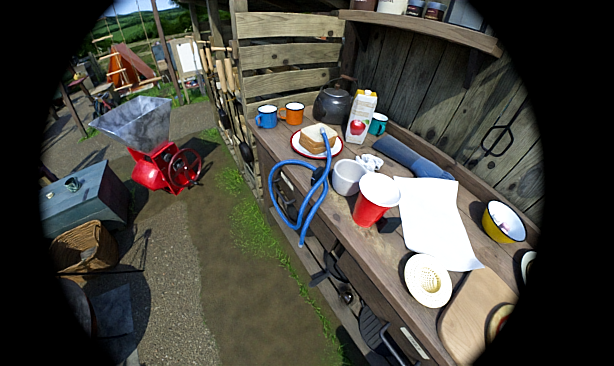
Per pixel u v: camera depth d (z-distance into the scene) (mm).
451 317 263
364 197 355
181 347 808
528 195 369
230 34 924
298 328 929
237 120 1207
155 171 1359
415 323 278
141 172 1390
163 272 1098
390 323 373
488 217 390
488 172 466
